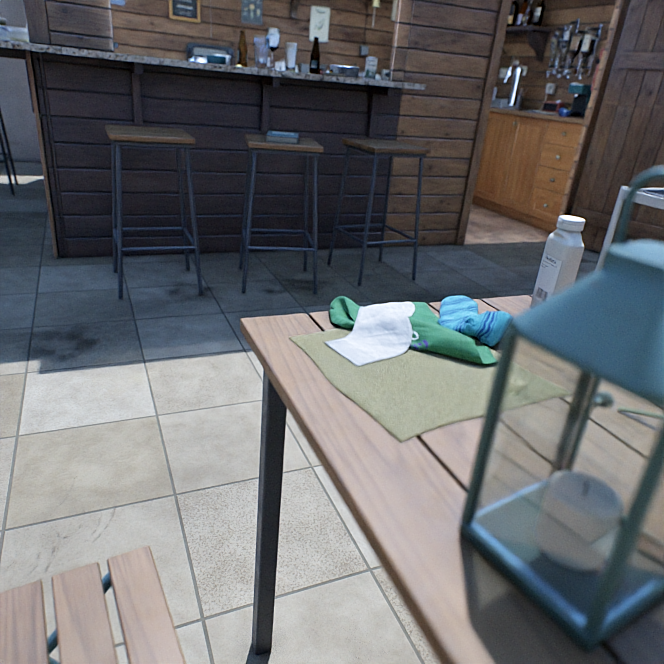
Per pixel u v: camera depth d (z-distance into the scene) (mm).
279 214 3574
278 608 1239
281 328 859
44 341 2260
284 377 723
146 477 1583
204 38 5192
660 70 3765
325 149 3508
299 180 3524
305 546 1404
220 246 3501
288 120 3344
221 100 3155
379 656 1160
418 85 3283
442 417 666
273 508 989
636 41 3851
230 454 1707
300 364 759
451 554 476
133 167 3121
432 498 537
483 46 3640
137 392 1977
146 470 1610
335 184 3631
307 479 1633
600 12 4794
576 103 4703
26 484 1522
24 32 3479
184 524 1436
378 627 1219
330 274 3330
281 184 3489
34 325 2381
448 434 638
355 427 634
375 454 591
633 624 431
